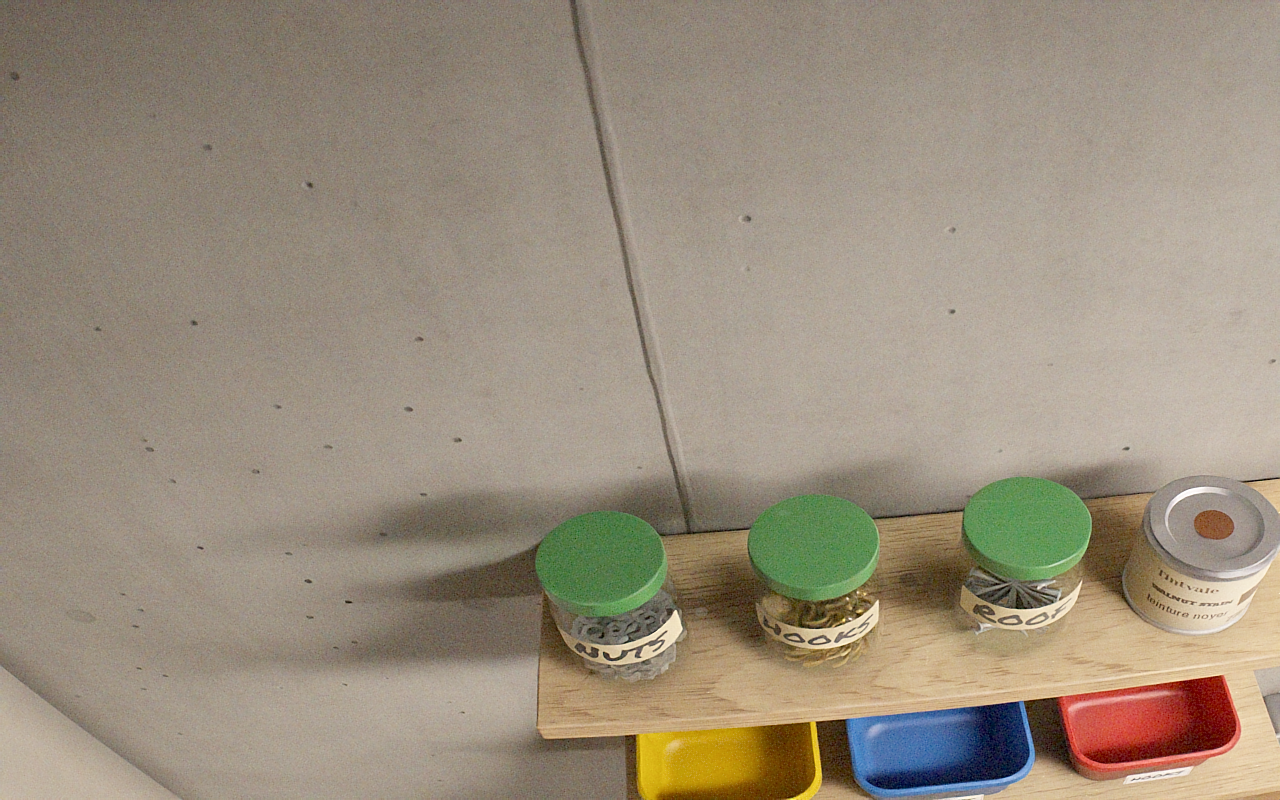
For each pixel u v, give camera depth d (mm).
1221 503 630
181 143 448
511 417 610
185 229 484
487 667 832
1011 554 568
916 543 699
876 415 640
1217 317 606
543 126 468
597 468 652
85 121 431
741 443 647
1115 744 871
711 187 504
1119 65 474
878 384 619
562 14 428
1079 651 640
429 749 949
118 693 835
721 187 505
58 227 472
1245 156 520
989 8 447
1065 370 627
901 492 700
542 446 632
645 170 493
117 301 512
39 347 528
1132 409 661
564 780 1026
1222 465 717
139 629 755
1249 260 574
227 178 466
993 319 589
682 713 614
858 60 461
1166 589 621
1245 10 457
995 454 680
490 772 999
